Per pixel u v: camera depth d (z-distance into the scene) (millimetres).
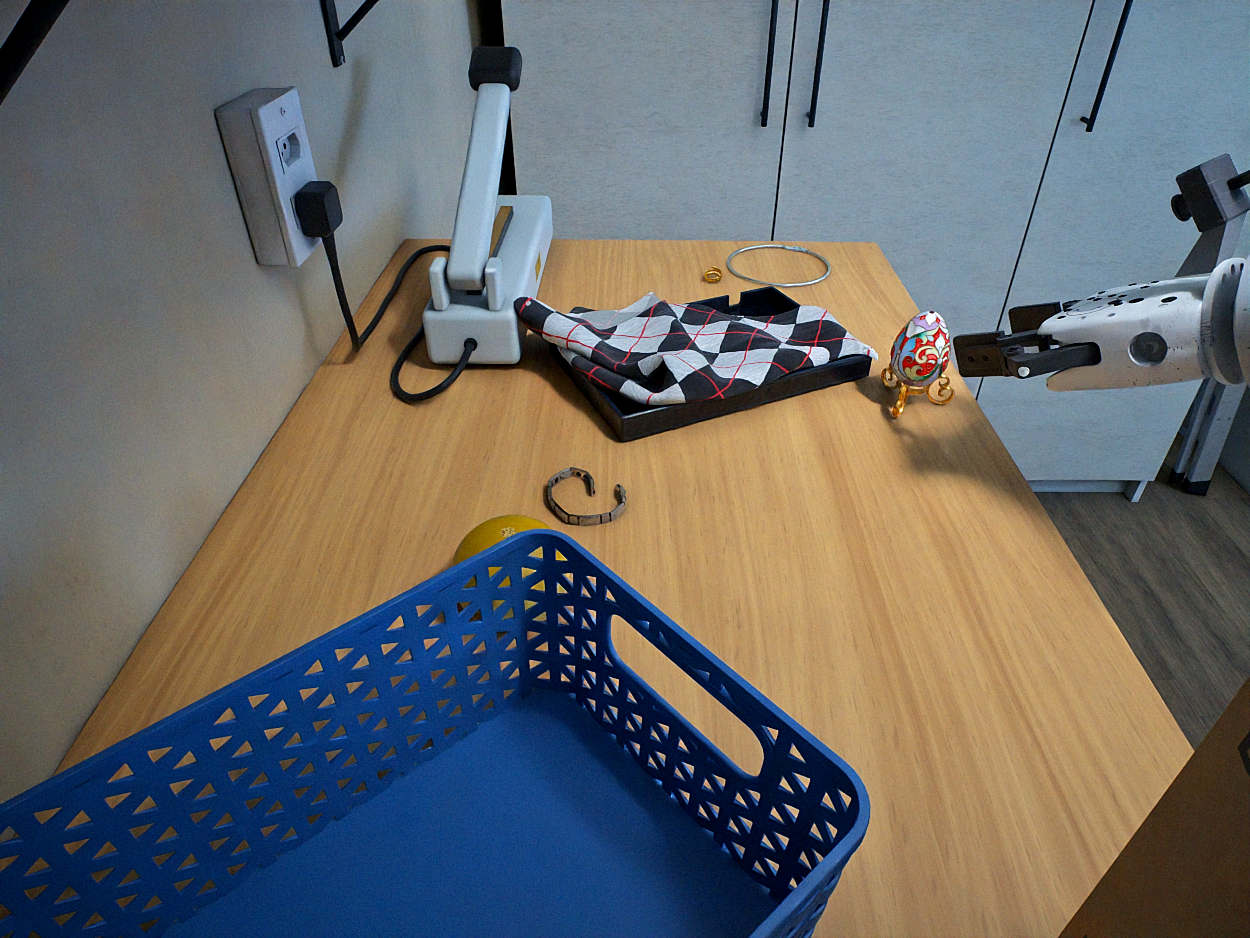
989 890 357
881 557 535
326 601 499
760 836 338
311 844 367
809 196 1514
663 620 336
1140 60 1366
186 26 517
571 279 901
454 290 733
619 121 1435
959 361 591
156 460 493
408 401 690
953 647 472
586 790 390
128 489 465
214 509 562
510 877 355
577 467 614
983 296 1634
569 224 1550
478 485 595
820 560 532
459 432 652
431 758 403
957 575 521
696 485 597
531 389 707
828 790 292
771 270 926
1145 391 1767
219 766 318
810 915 278
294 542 543
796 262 946
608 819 378
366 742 367
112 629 451
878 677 454
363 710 358
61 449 410
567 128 1443
